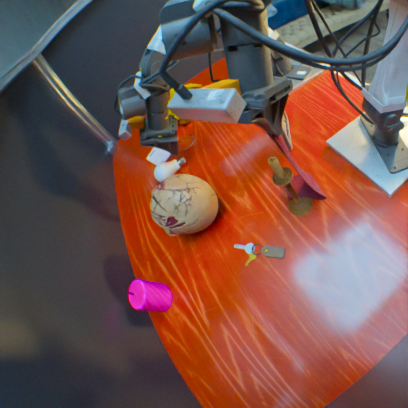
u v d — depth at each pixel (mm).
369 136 588
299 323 402
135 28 531
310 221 506
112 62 533
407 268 442
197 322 400
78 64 409
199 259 473
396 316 398
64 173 340
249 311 415
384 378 262
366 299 419
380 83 402
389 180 523
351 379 343
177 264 467
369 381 293
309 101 696
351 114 654
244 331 394
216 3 129
